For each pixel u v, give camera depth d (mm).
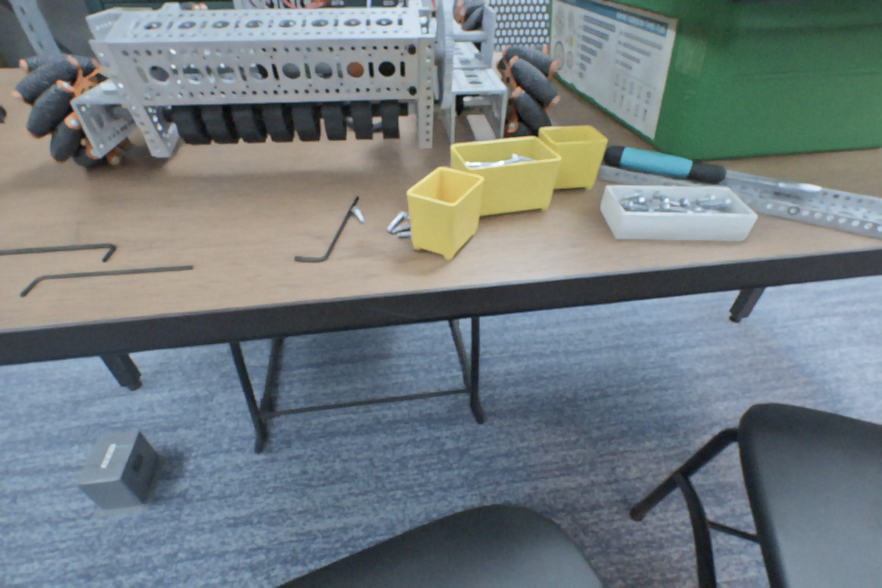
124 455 882
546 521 455
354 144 478
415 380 1168
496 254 318
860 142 455
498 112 411
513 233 340
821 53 375
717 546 855
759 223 351
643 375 1180
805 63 380
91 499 874
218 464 987
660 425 1062
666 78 423
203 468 979
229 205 374
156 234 339
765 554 441
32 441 1031
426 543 446
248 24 332
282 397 1126
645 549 851
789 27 354
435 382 1163
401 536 461
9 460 995
